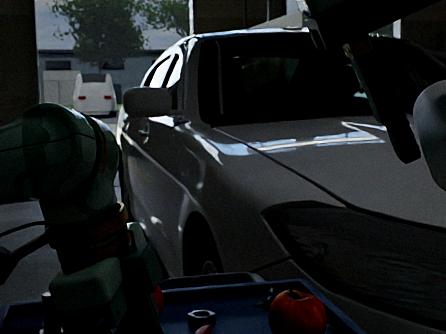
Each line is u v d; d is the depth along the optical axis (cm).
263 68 954.6
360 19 32.5
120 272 49.2
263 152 177.0
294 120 226.4
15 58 1016.6
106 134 49.0
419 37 1207.8
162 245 288.4
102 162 47.7
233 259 152.8
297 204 138.3
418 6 30.4
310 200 137.7
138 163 348.2
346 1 32.4
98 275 45.9
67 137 45.5
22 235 468.1
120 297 48.4
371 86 34.6
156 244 306.7
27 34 1017.2
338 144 179.8
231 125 241.3
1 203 47.5
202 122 244.2
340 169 155.2
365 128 199.6
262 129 211.5
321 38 33.3
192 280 89.8
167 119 277.1
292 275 130.4
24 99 1027.9
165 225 264.0
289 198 139.6
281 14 1128.1
